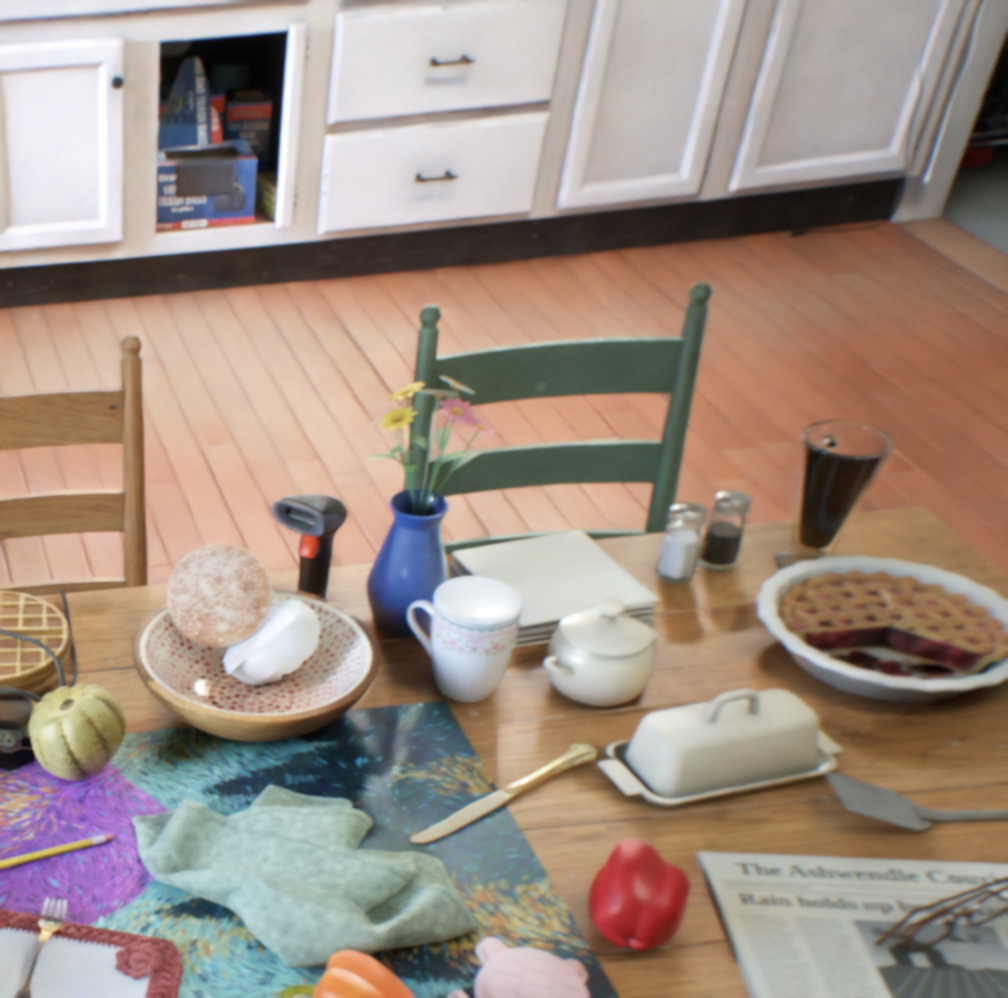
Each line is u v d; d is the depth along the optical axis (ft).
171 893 4.884
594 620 5.492
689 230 15.008
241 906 4.689
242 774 5.324
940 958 4.601
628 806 5.156
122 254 14.176
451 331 13.812
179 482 11.917
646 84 13.934
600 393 6.998
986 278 14.112
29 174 13.632
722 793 5.138
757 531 6.433
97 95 13.340
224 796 5.238
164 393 13.092
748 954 4.618
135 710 5.630
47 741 5.153
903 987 4.517
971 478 11.531
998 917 4.722
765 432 12.181
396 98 13.663
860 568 5.967
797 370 12.954
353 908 4.612
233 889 4.709
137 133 13.595
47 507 6.927
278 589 5.800
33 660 5.682
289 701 5.564
